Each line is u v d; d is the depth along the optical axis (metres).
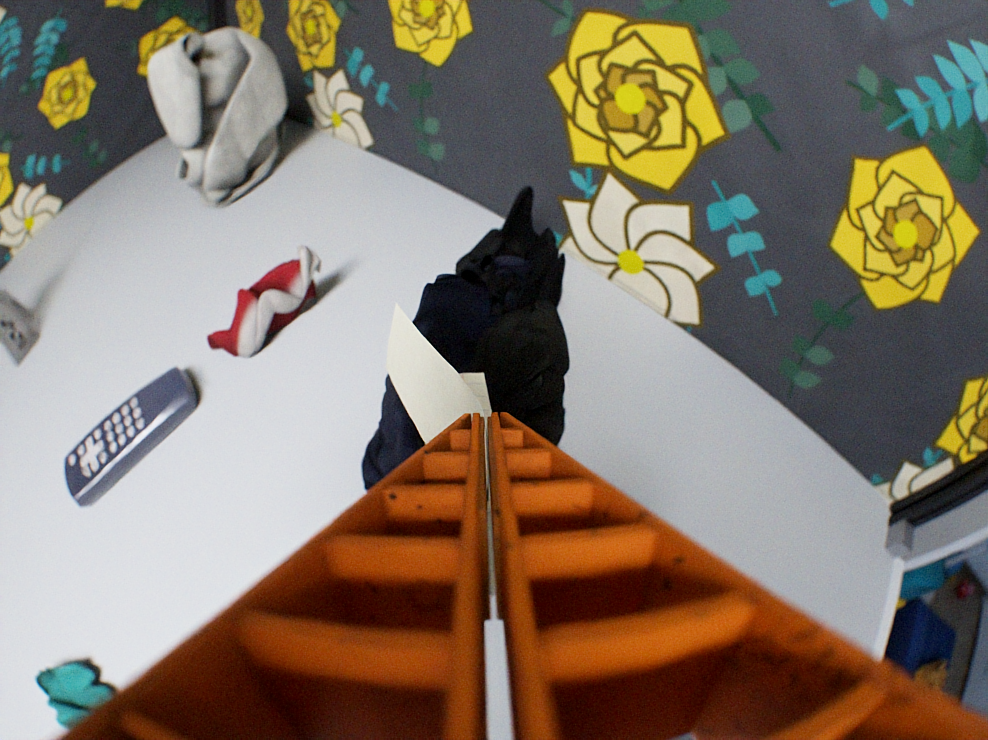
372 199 0.399
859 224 0.182
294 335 0.293
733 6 0.144
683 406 0.305
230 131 0.314
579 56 0.237
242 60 0.282
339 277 0.331
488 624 0.202
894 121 0.120
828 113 0.153
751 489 0.269
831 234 0.203
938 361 0.175
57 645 0.100
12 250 0.283
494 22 0.249
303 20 0.343
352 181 0.416
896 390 0.219
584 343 0.325
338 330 0.301
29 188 0.267
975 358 0.143
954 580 0.908
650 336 0.341
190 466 0.221
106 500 0.187
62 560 0.144
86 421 0.213
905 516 0.234
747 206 0.239
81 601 0.135
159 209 0.367
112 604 0.147
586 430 0.282
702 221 0.272
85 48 0.212
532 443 0.084
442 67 0.310
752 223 0.244
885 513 0.264
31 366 0.218
